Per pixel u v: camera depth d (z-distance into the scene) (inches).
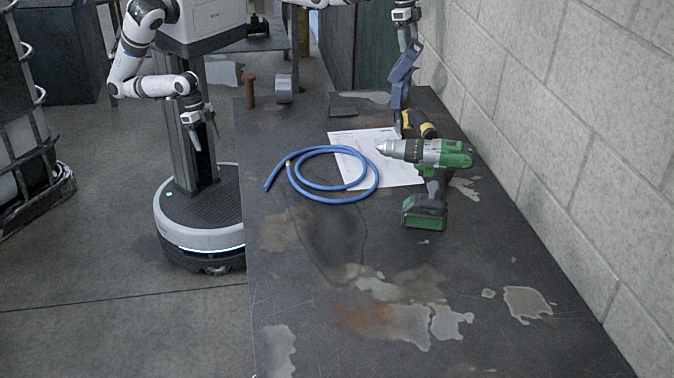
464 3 64.89
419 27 80.94
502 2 55.96
